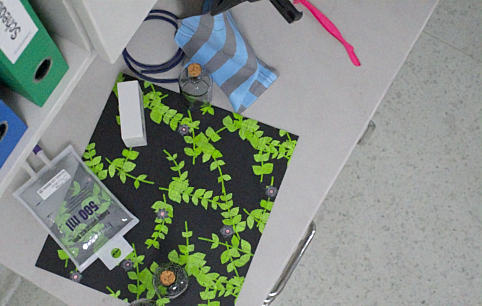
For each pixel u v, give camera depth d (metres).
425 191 2.071
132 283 1.129
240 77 1.191
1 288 1.981
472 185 2.073
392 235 2.044
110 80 1.204
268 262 1.136
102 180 1.165
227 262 1.135
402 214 2.057
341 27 1.221
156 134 1.181
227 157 1.172
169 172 1.167
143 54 1.214
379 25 1.222
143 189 1.162
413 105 2.127
